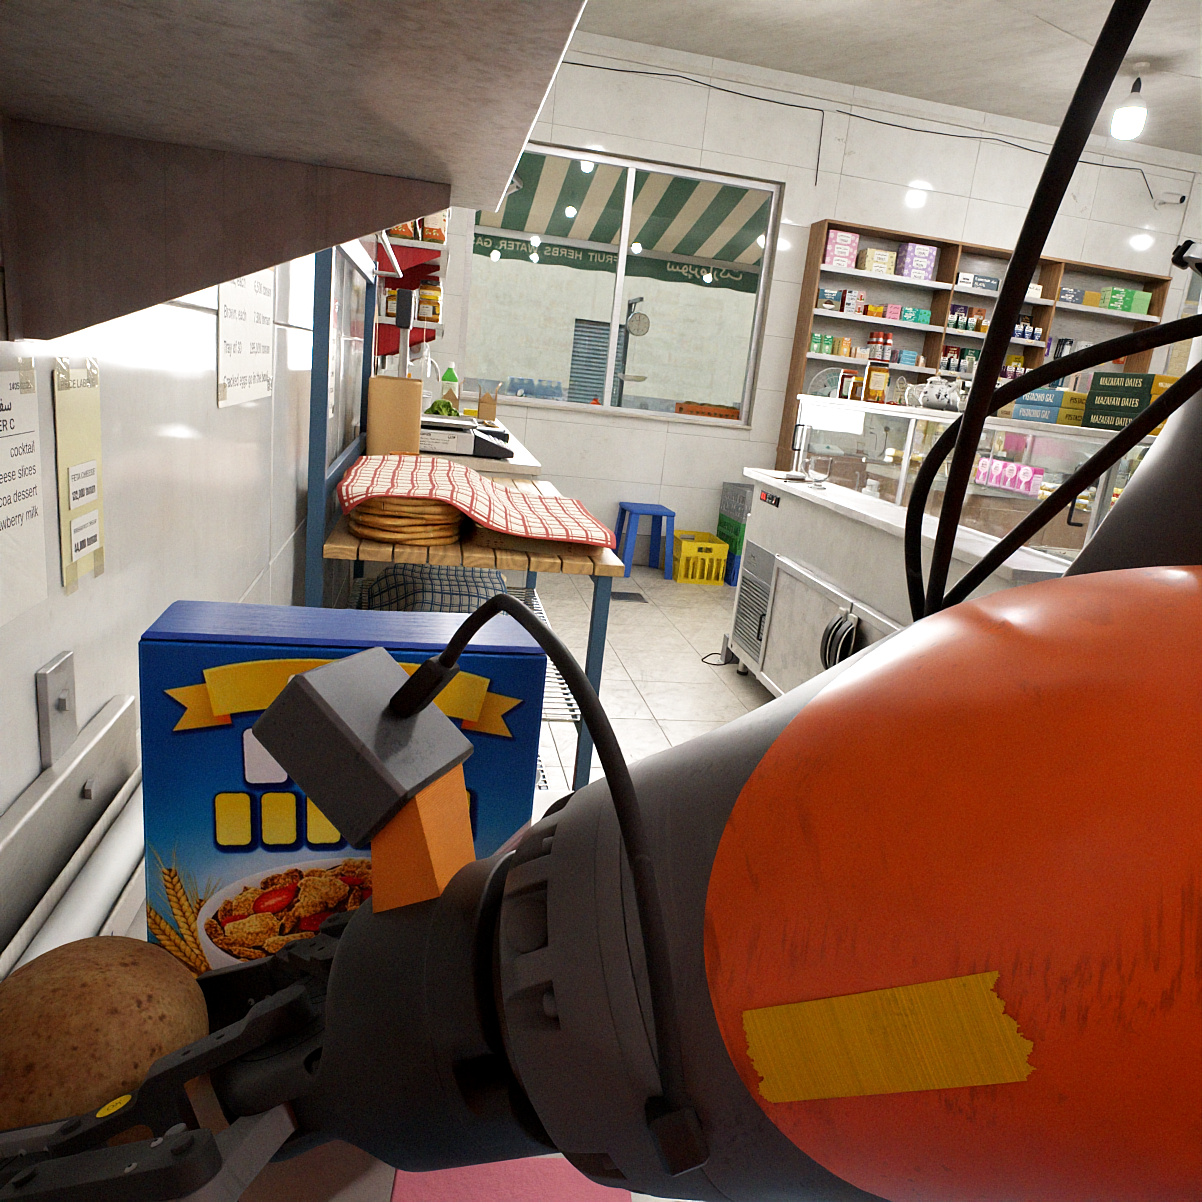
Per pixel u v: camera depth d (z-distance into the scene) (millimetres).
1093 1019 133
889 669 181
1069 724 143
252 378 1051
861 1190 162
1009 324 155
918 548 241
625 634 4195
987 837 144
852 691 182
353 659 238
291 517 1437
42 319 453
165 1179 185
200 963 383
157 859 367
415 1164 214
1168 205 5783
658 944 158
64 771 514
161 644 344
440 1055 200
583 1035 176
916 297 5617
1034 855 139
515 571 2746
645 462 5591
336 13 245
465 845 241
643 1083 170
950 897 144
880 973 148
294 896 383
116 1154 199
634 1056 170
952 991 142
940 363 5567
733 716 3302
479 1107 200
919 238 5322
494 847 398
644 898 158
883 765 160
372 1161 366
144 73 325
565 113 4962
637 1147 175
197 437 827
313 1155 365
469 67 278
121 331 608
